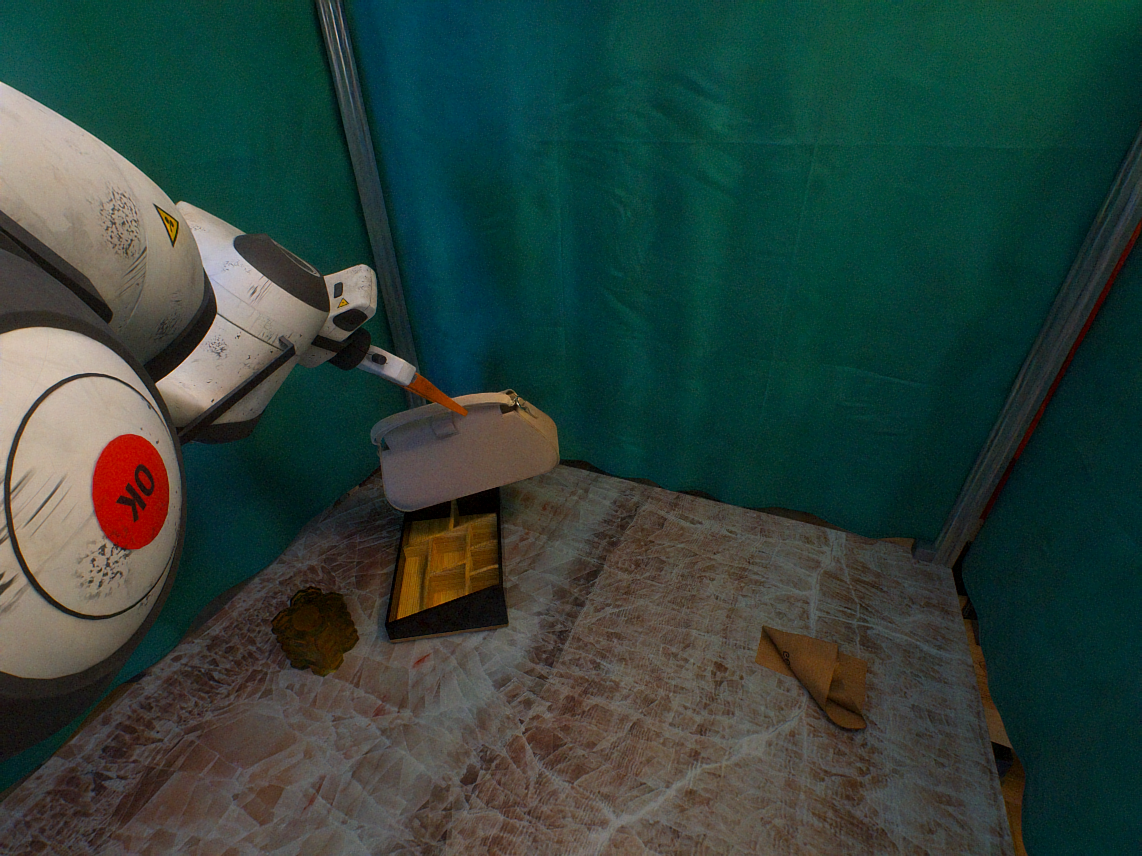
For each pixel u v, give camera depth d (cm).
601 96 75.5
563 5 72.3
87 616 9.5
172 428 13.6
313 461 100.2
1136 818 44.4
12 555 8.2
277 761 65.8
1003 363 74.0
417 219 98.0
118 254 19.2
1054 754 57.1
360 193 95.2
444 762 65.2
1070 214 62.8
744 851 56.8
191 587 83.1
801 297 79.0
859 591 85.0
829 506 96.7
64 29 55.3
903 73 62.0
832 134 67.3
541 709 70.5
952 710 68.7
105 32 59.1
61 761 66.2
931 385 77.5
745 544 94.3
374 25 82.4
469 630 79.6
